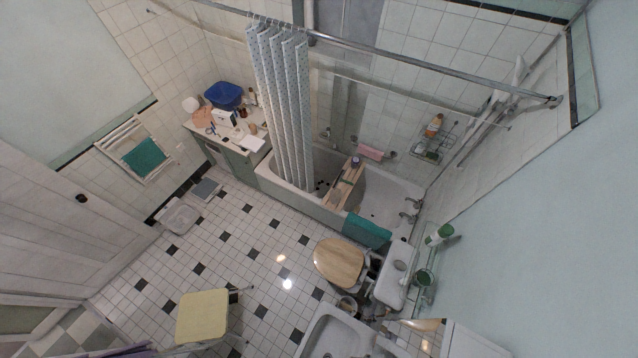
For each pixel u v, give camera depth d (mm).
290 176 2310
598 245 463
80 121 1678
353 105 1972
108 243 2106
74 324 2133
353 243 2553
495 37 1183
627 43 638
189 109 2318
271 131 1787
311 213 2523
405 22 1328
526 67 926
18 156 1350
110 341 2066
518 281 621
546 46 1115
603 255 446
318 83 1980
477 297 759
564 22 1029
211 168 3090
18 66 1324
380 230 2043
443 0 1176
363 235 2215
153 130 2181
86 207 1797
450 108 1576
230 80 2564
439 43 1325
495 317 642
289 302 2239
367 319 2024
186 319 1637
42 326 2033
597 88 667
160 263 2429
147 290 2289
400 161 2200
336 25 1707
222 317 1645
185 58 2161
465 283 867
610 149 537
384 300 1390
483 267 804
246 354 2020
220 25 2034
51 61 1429
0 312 1738
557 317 476
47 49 1394
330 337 1504
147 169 2203
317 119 2336
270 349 2040
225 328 1611
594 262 456
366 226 2080
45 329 2067
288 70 1234
